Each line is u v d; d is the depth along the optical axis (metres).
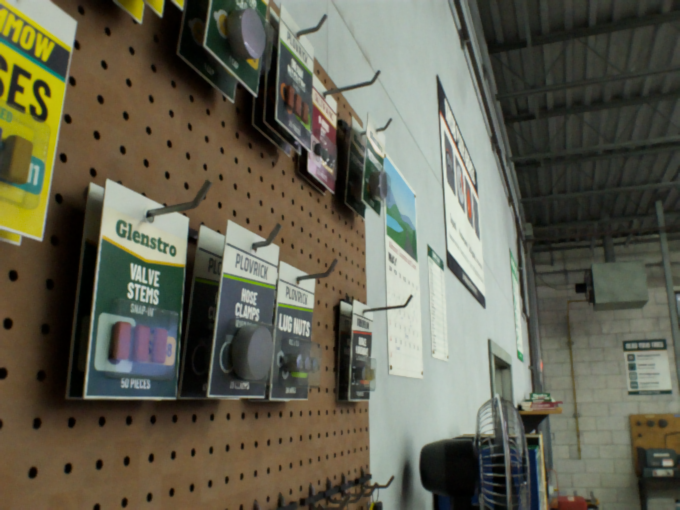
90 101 0.382
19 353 0.314
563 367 9.212
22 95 0.292
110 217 0.352
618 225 8.833
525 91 4.099
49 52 0.309
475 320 2.266
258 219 0.591
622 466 8.634
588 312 9.260
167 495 0.419
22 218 0.290
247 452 0.530
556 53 4.424
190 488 0.451
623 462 8.641
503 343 3.303
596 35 4.188
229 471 0.499
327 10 0.937
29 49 0.297
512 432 3.412
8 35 0.285
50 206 0.343
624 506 8.510
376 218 1.092
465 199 2.261
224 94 0.519
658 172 6.764
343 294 0.807
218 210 0.521
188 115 0.489
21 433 0.310
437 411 1.453
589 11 3.873
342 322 0.775
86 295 0.346
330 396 0.729
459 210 2.081
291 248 0.660
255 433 0.546
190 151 0.487
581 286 7.575
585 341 9.184
